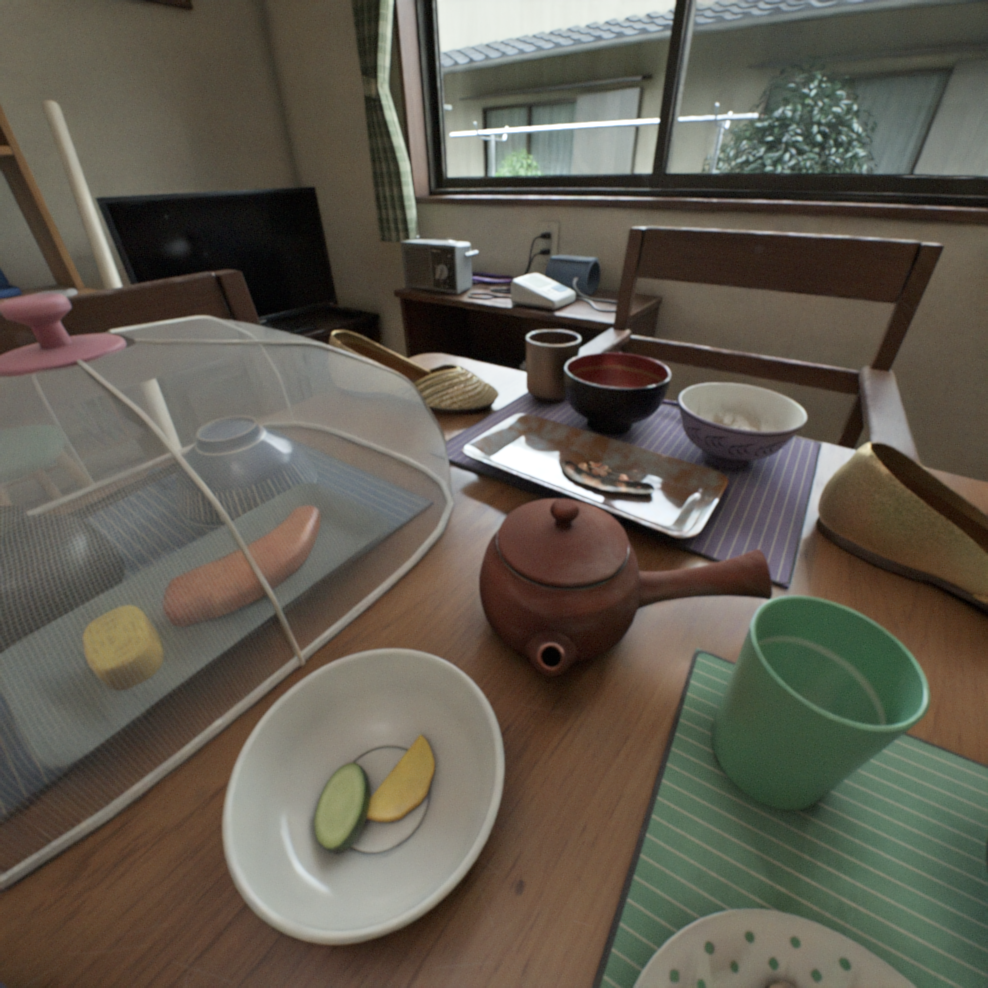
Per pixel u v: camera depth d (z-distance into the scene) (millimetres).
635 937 174
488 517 401
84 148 1366
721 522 385
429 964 171
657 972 154
